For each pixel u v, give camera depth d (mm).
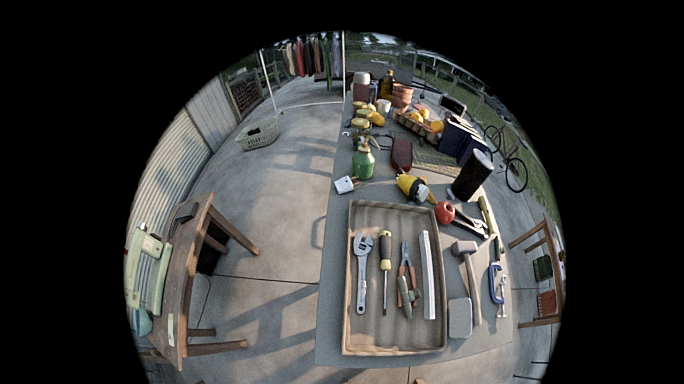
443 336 343
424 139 613
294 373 1013
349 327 381
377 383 987
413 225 459
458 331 330
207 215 640
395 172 530
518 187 1658
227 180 1588
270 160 1626
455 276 418
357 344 372
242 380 974
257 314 1132
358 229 456
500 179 1637
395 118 609
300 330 1102
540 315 953
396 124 654
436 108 2348
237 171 1623
